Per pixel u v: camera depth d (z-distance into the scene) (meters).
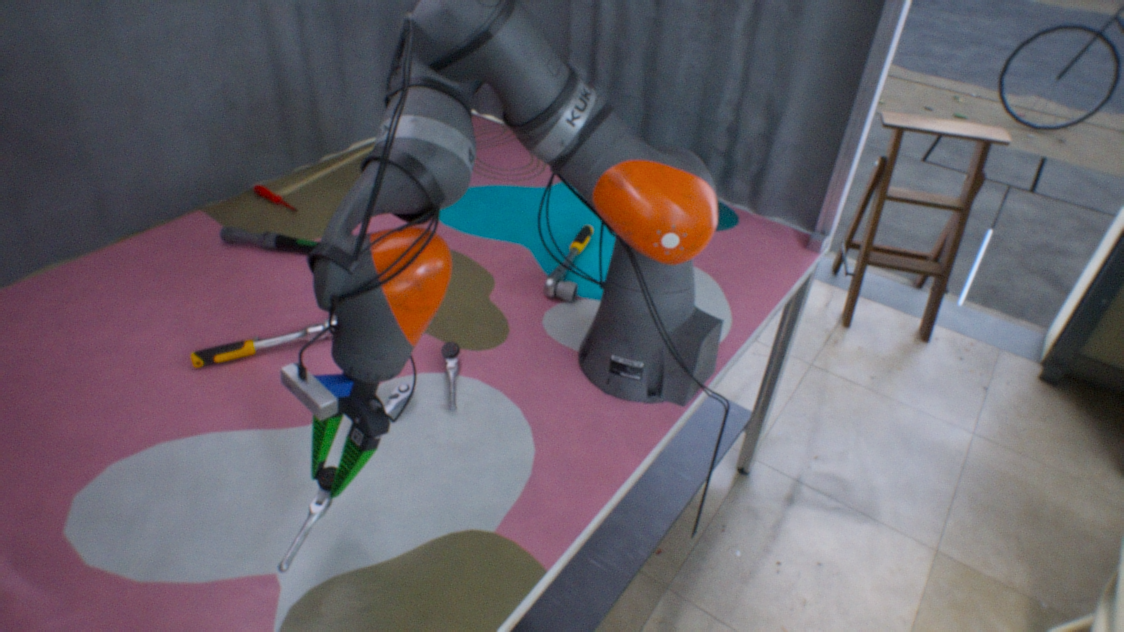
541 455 1.211
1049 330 3.018
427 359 1.388
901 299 3.194
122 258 1.602
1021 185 4.214
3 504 1.076
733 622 1.928
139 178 1.650
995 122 5.030
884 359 2.852
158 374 1.315
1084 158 4.608
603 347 1.323
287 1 1.760
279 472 1.152
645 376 1.303
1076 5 8.058
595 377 1.347
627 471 1.193
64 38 1.415
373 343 0.886
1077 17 7.615
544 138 1.071
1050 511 2.286
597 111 1.074
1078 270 3.483
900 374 2.784
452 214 1.836
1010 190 4.152
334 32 1.909
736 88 1.810
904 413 2.611
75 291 1.498
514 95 1.025
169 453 1.171
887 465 2.405
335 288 0.850
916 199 2.818
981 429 2.566
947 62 6.072
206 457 1.168
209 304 1.488
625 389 1.318
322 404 0.865
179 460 1.161
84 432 1.196
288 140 1.926
